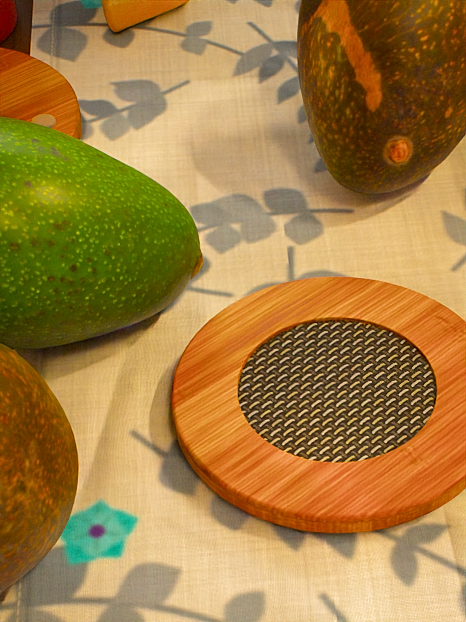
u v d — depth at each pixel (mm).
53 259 332
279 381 356
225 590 318
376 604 315
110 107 462
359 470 331
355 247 408
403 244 409
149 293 357
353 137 396
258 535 330
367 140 395
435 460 333
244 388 354
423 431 340
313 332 369
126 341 380
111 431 356
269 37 492
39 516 276
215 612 314
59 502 283
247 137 449
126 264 346
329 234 413
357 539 329
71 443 293
